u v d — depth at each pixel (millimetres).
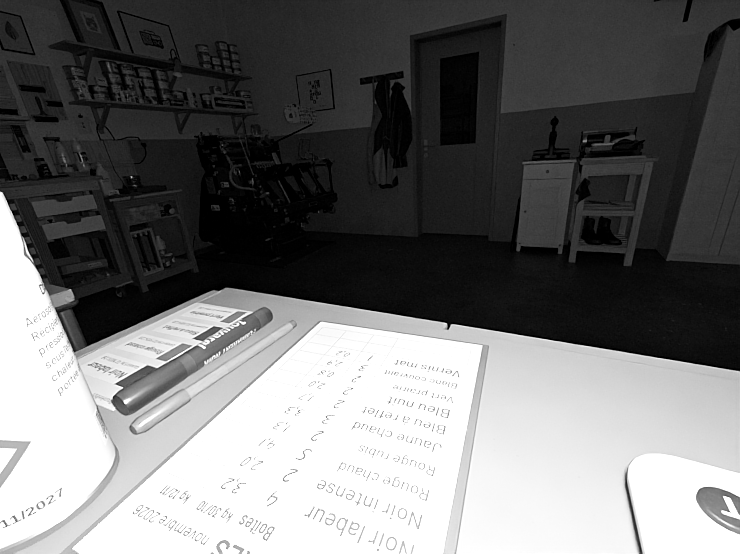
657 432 191
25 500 152
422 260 3326
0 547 152
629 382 230
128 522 159
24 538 155
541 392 226
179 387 256
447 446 186
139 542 150
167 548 147
